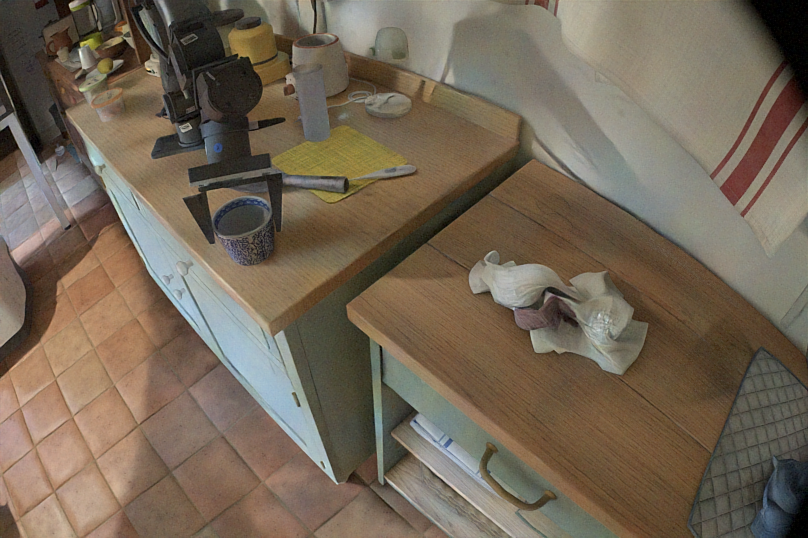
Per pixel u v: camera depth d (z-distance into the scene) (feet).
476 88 2.682
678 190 1.952
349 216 2.280
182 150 2.813
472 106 2.686
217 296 2.711
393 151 2.594
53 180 8.478
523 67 2.303
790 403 1.351
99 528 4.026
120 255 6.636
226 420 4.829
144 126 3.182
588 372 1.702
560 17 1.113
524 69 2.308
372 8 2.832
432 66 2.830
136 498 4.282
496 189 2.437
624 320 1.671
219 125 1.685
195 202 1.772
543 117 2.431
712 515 1.177
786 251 1.474
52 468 4.473
